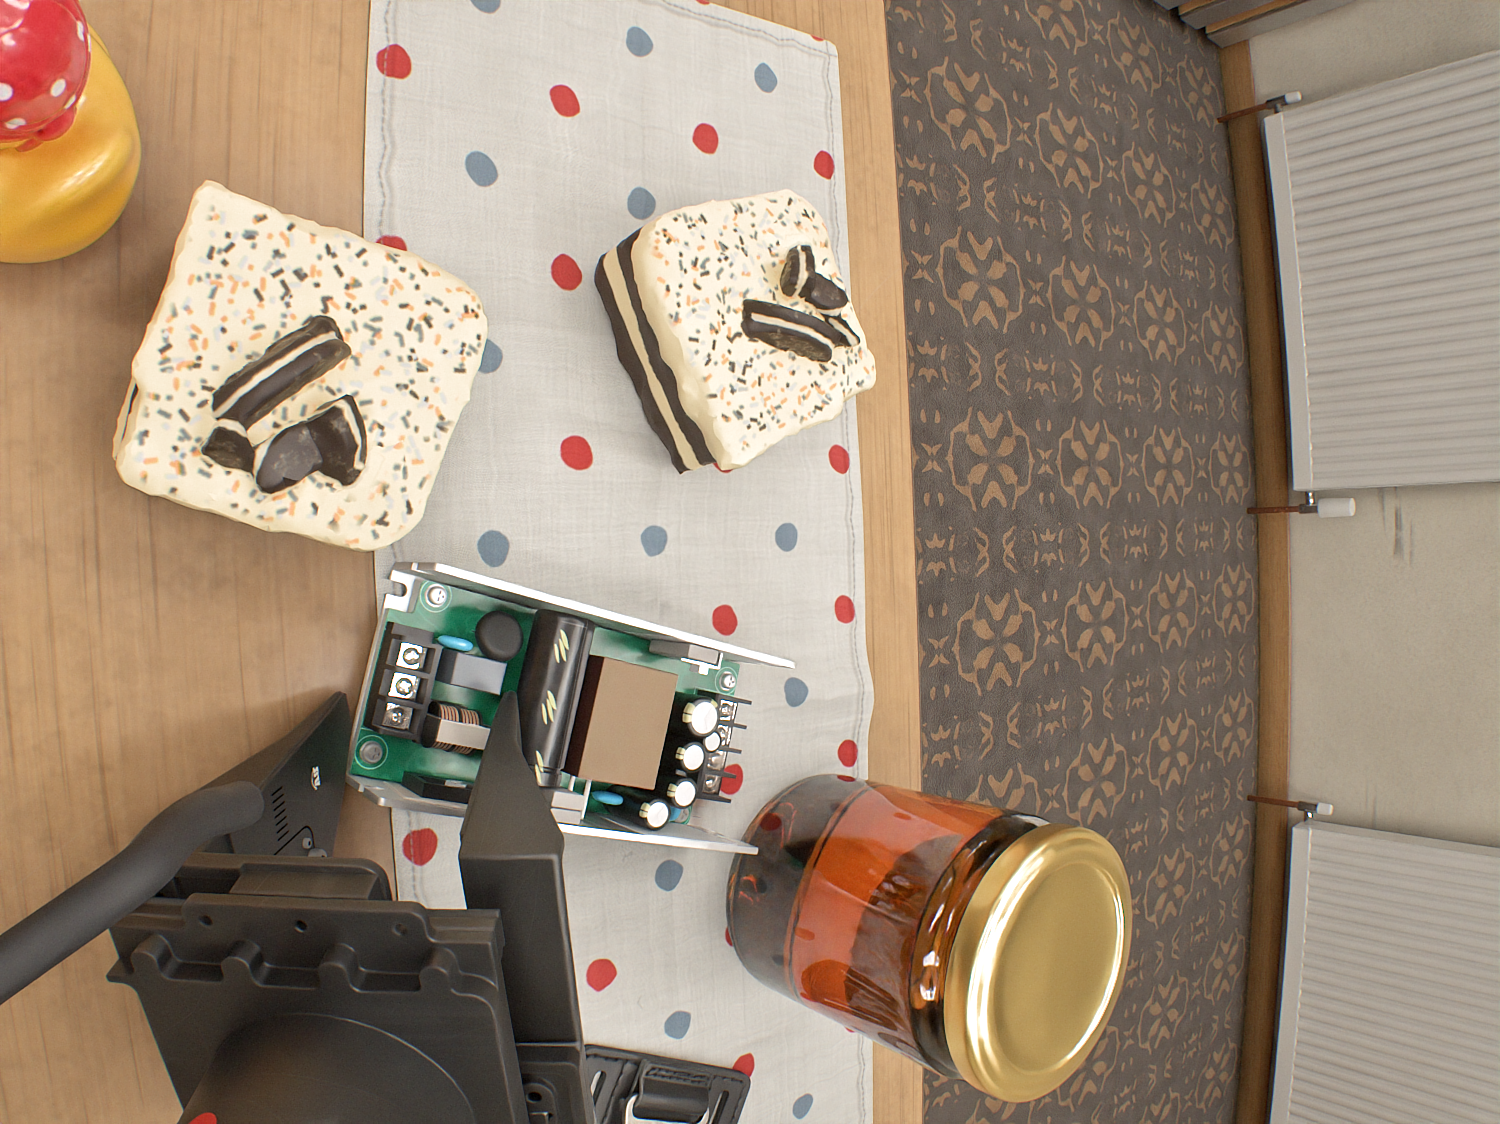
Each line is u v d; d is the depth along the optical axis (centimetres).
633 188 32.8
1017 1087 26.6
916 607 41.5
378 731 25.4
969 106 159.4
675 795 30.0
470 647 27.2
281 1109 15.1
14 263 20.4
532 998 20.2
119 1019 22.8
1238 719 218.3
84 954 22.3
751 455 30.7
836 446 38.4
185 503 21.1
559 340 31.1
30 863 21.7
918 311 150.2
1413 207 182.3
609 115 32.2
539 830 19.9
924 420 150.6
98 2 22.5
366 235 27.2
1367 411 194.3
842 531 38.6
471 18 29.1
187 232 20.8
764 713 35.9
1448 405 180.5
